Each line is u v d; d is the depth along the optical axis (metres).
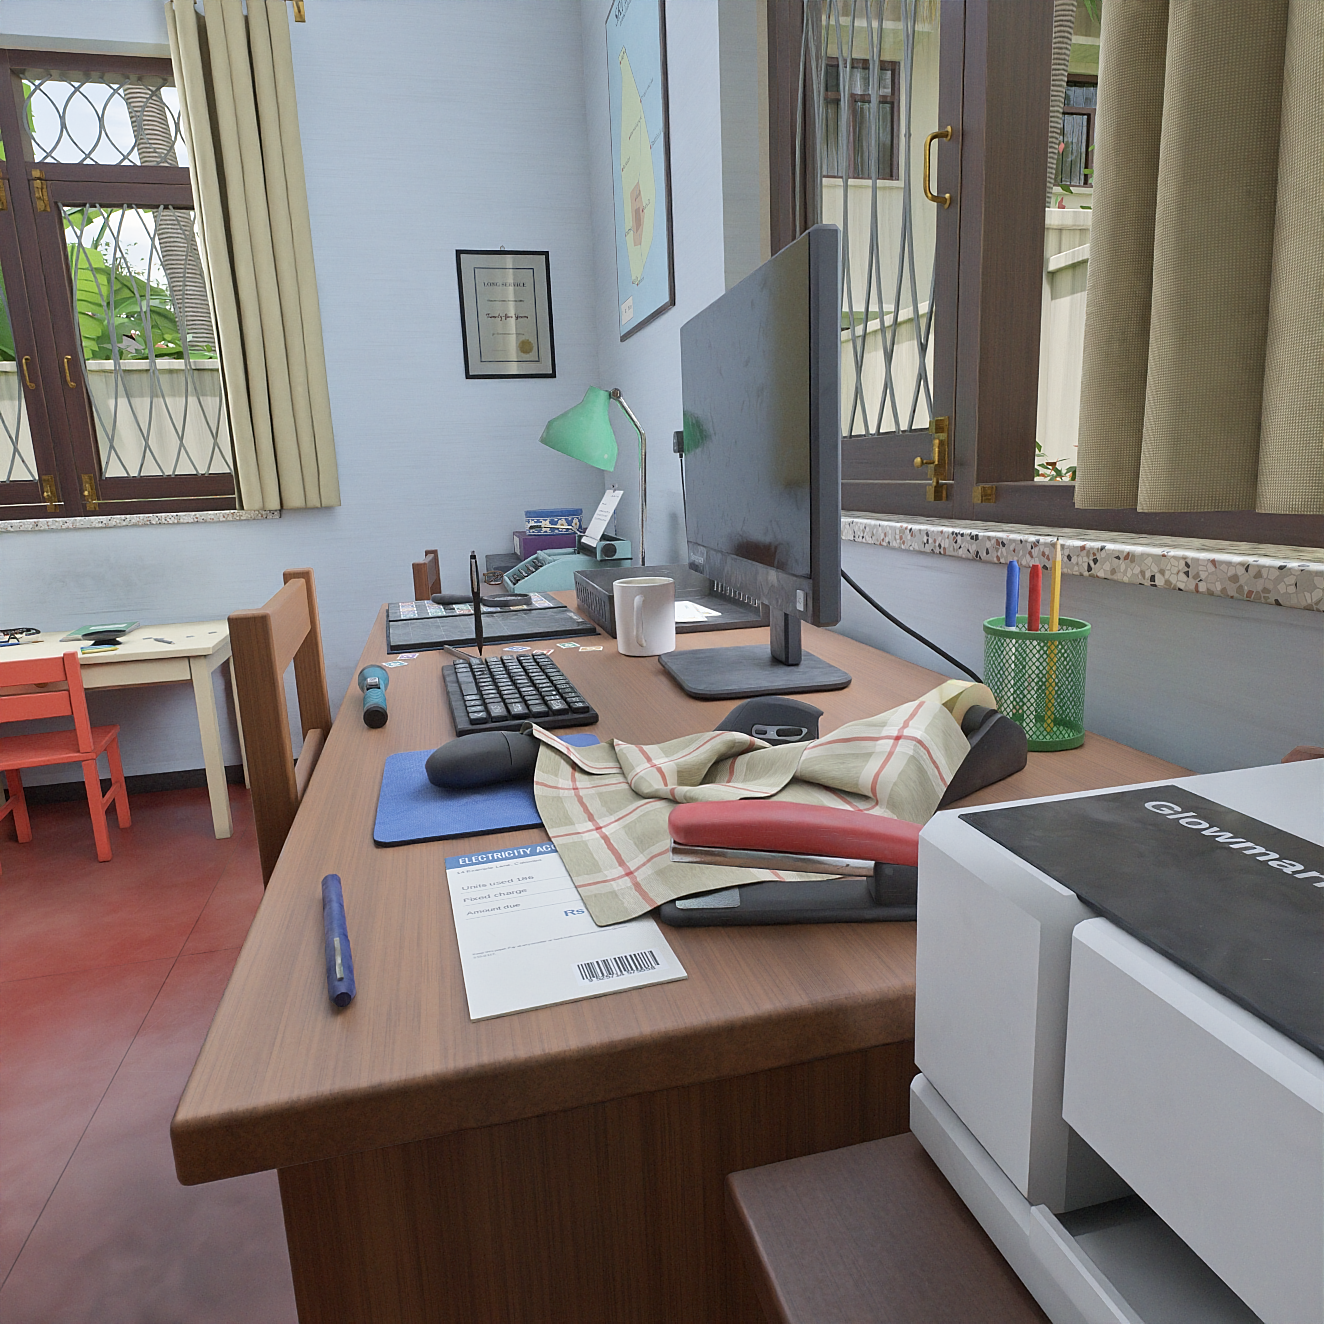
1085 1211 0.305
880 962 0.432
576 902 0.501
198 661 2.480
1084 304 3.757
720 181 1.733
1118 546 0.761
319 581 3.005
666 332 2.207
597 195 2.873
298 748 3.088
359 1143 0.360
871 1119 0.444
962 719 0.655
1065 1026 0.283
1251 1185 0.214
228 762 3.042
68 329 2.784
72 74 2.691
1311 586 0.592
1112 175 0.555
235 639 0.755
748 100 1.708
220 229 2.625
